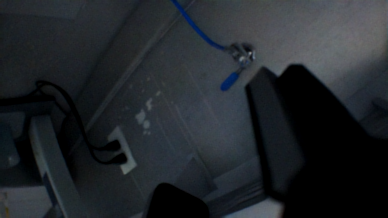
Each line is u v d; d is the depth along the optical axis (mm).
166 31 470
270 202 158
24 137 643
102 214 724
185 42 439
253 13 354
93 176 717
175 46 455
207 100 425
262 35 350
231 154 407
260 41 354
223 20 387
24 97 518
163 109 490
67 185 547
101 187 694
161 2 437
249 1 354
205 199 457
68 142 762
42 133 571
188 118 454
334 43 286
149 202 72
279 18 330
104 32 503
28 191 650
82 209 538
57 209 528
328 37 290
